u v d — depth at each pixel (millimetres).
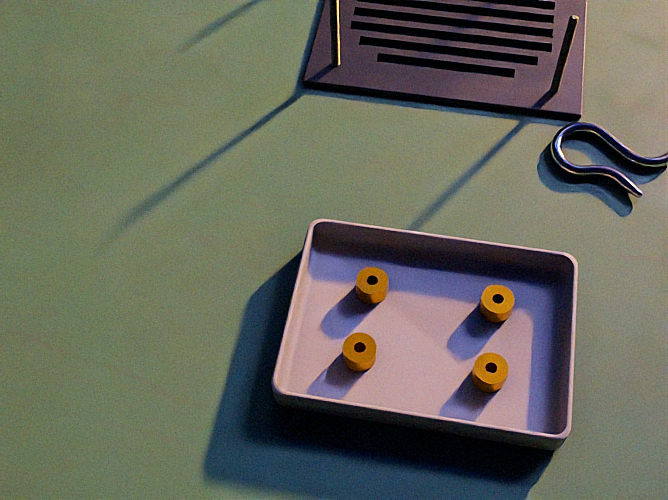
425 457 321
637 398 332
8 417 331
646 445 322
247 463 320
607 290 357
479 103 409
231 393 335
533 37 430
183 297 358
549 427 322
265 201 383
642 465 318
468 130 403
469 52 429
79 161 397
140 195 386
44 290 361
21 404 334
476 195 384
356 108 411
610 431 325
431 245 361
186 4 451
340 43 430
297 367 336
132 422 330
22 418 331
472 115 408
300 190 386
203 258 368
